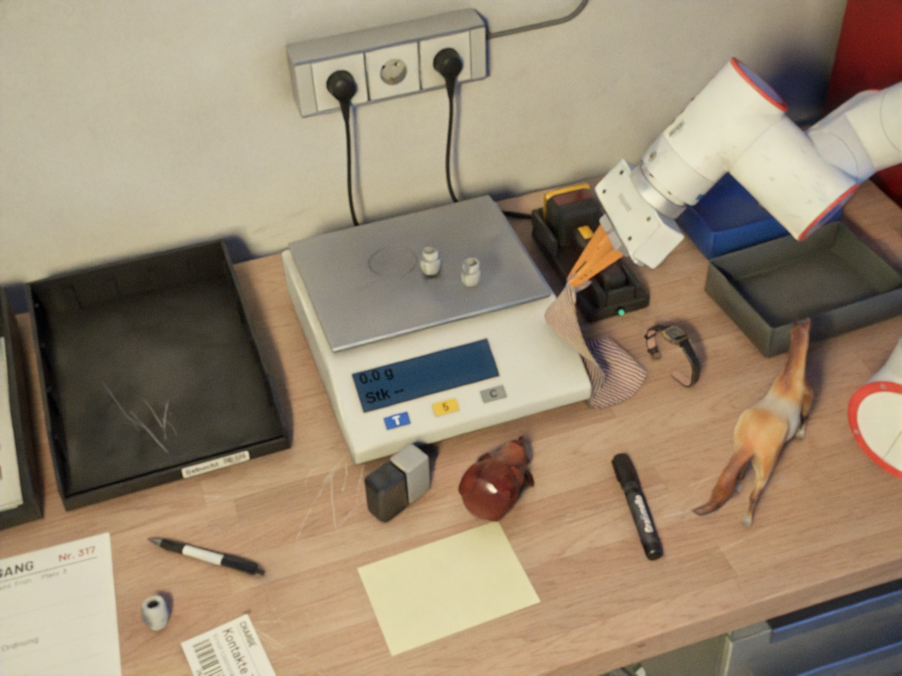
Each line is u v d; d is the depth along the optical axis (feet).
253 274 5.550
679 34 6.011
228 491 4.607
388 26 5.424
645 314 5.253
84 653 4.121
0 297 5.208
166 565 4.369
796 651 4.764
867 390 4.000
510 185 6.251
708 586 4.218
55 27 4.968
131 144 5.396
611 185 4.531
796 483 4.540
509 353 4.791
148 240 5.737
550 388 4.760
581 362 4.817
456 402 4.684
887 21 5.882
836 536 4.359
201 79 5.309
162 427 4.820
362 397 4.644
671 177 4.257
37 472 4.719
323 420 4.858
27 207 5.428
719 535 4.375
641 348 5.098
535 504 4.504
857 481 4.539
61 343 5.204
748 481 4.553
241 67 5.335
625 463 4.555
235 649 4.100
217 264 5.468
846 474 4.565
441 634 4.111
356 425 4.610
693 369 4.818
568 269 5.382
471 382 4.720
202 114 5.415
